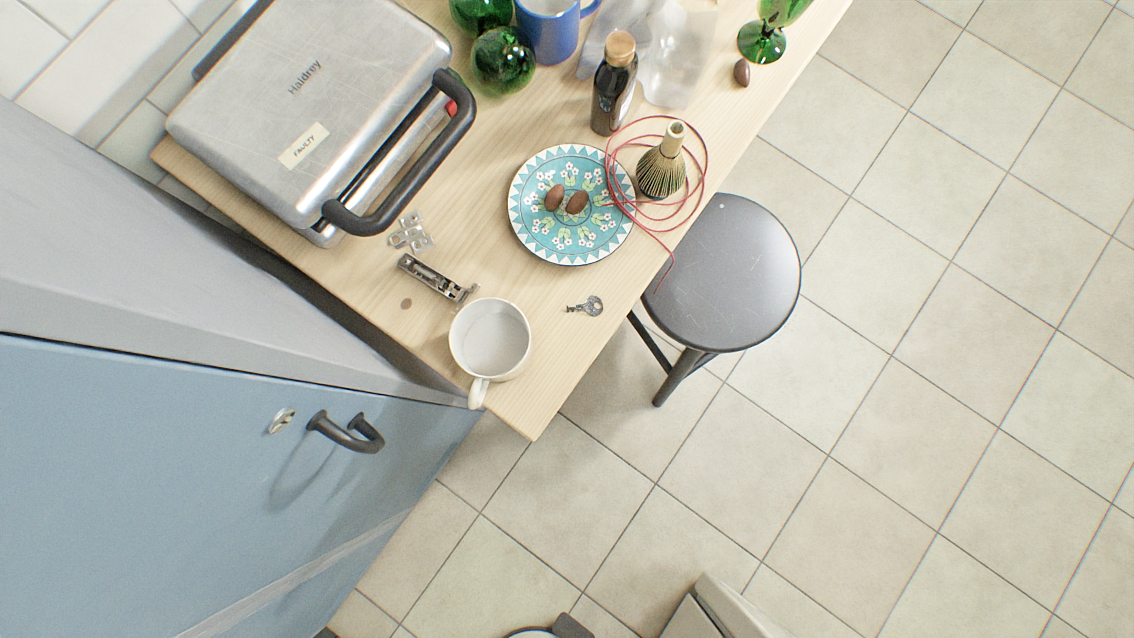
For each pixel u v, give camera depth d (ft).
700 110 2.412
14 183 0.929
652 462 4.560
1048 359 4.729
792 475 4.552
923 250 4.882
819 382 4.681
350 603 4.363
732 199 3.388
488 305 2.091
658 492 4.521
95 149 2.183
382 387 1.857
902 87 5.142
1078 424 4.640
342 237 2.230
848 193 4.965
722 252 3.341
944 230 4.914
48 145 1.518
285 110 1.988
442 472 4.534
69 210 1.010
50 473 0.809
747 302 3.289
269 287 1.891
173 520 1.202
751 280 3.313
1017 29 5.249
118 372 0.800
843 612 4.381
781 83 2.436
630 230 2.248
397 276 2.278
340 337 1.943
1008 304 4.806
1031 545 4.477
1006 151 5.043
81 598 1.083
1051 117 5.102
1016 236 4.909
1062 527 4.502
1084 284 4.841
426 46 2.038
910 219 4.929
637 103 2.415
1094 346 4.751
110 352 0.774
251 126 1.977
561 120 2.399
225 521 1.437
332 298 3.417
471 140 2.380
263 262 2.559
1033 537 4.487
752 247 3.346
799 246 4.879
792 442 4.596
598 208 2.309
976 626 4.372
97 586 1.106
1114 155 5.044
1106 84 5.160
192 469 1.138
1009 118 5.097
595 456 4.565
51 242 0.775
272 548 1.910
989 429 4.627
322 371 1.380
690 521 4.485
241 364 1.055
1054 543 4.481
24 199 0.881
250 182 1.950
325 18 2.051
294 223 1.963
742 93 2.427
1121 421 4.647
